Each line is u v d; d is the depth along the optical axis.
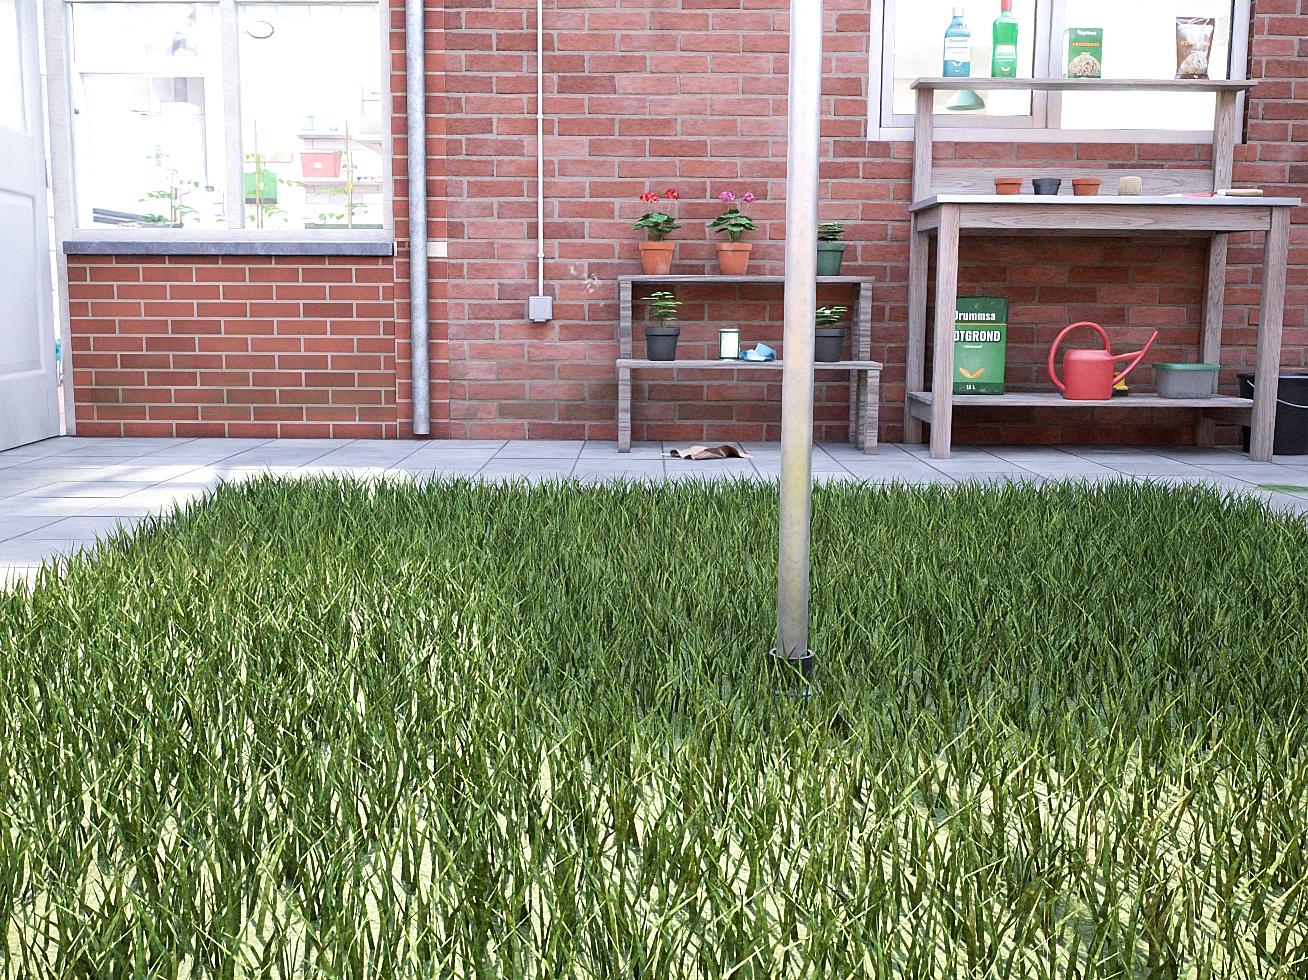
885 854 1.214
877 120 4.684
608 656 1.664
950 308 4.242
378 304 4.752
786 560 1.704
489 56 4.625
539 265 4.710
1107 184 4.640
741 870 1.177
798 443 1.678
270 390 4.800
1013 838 1.252
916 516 2.899
